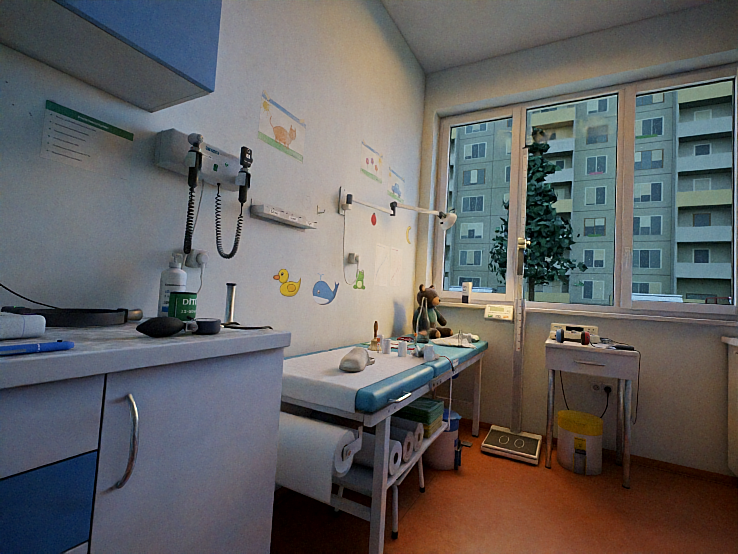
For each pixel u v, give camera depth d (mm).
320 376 1307
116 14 775
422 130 3221
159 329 719
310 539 1439
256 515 886
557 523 1640
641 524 1670
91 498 574
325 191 1965
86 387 564
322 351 1859
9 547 489
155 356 637
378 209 2279
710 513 1797
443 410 1996
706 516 1768
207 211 1327
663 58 2424
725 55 2312
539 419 2614
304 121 1792
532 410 2640
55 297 939
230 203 1416
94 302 1016
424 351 1765
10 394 486
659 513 1770
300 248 1793
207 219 1327
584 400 2492
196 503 739
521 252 2603
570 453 2177
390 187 2673
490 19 2575
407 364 1636
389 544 1437
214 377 769
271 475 929
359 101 2254
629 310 2539
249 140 1491
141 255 1125
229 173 1299
